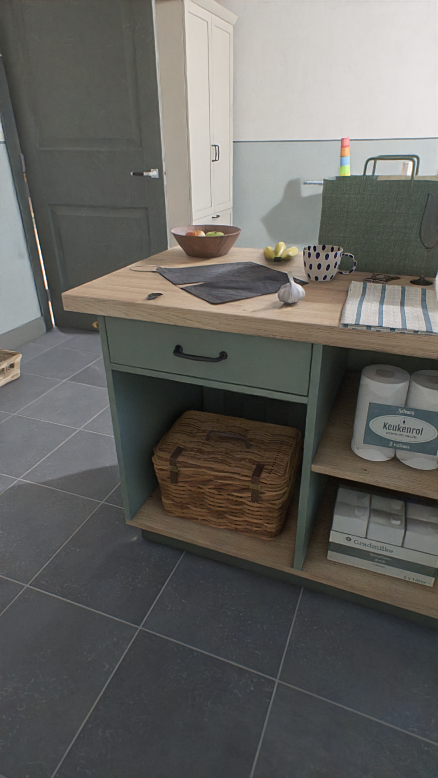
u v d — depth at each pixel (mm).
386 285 1141
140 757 1054
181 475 1439
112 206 2951
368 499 1366
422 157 4182
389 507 1336
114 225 3007
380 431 1146
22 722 1120
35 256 3183
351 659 1242
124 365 1261
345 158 4058
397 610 1337
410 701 1152
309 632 1308
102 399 2500
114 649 1270
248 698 1158
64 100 2745
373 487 1678
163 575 1481
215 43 3952
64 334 3357
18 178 2951
